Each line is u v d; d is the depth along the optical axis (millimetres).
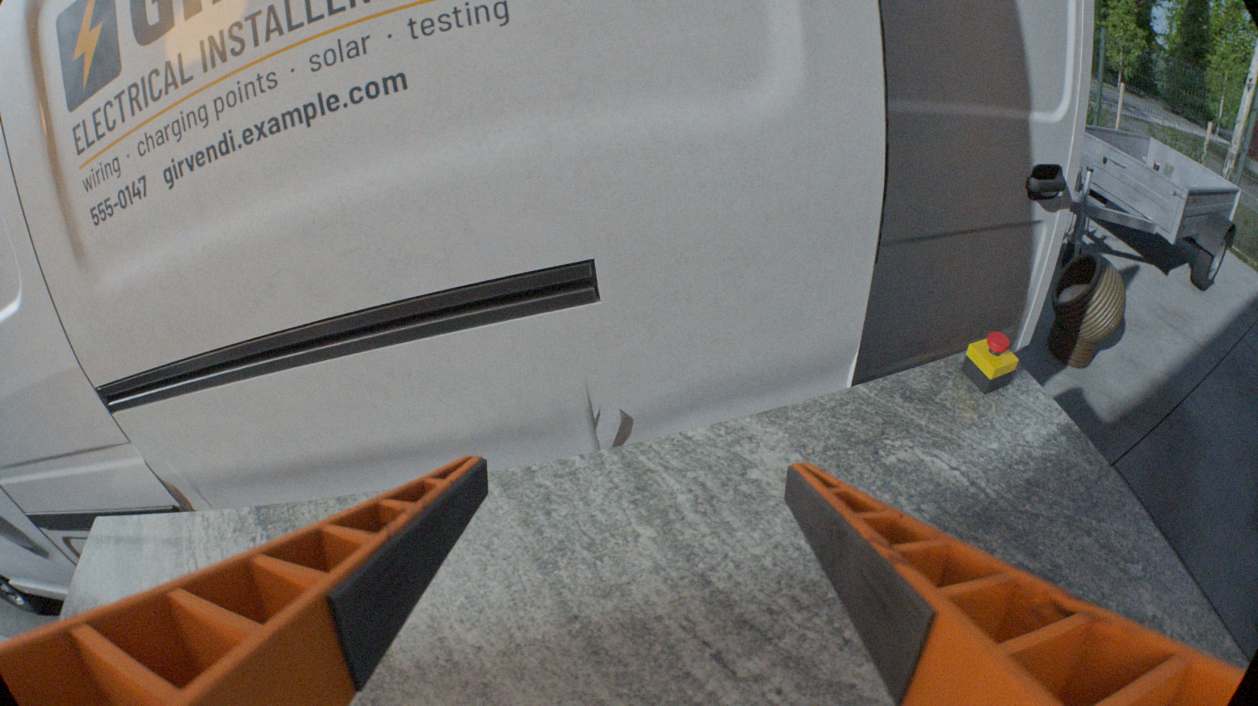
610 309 625
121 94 345
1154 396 1482
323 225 494
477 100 477
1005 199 888
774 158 555
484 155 501
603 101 502
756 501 607
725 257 614
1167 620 290
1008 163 836
